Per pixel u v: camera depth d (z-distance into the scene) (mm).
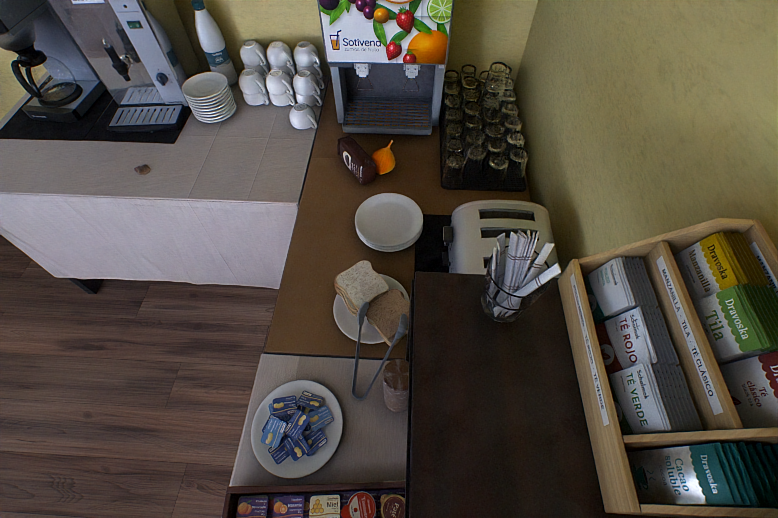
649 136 697
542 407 450
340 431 846
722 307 390
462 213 989
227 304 1879
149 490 1459
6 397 1652
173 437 1558
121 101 1455
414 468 418
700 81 580
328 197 1246
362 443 852
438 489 407
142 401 1636
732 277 395
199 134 1422
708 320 399
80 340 1788
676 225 618
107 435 1565
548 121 1207
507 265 467
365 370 940
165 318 1843
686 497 347
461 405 453
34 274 1987
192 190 1270
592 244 891
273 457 816
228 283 1707
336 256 1121
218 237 1415
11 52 1637
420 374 473
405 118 1389
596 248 872
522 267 463
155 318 1844
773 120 461
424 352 488
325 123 1446
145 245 1491
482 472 415
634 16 761
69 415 1609
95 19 1218
